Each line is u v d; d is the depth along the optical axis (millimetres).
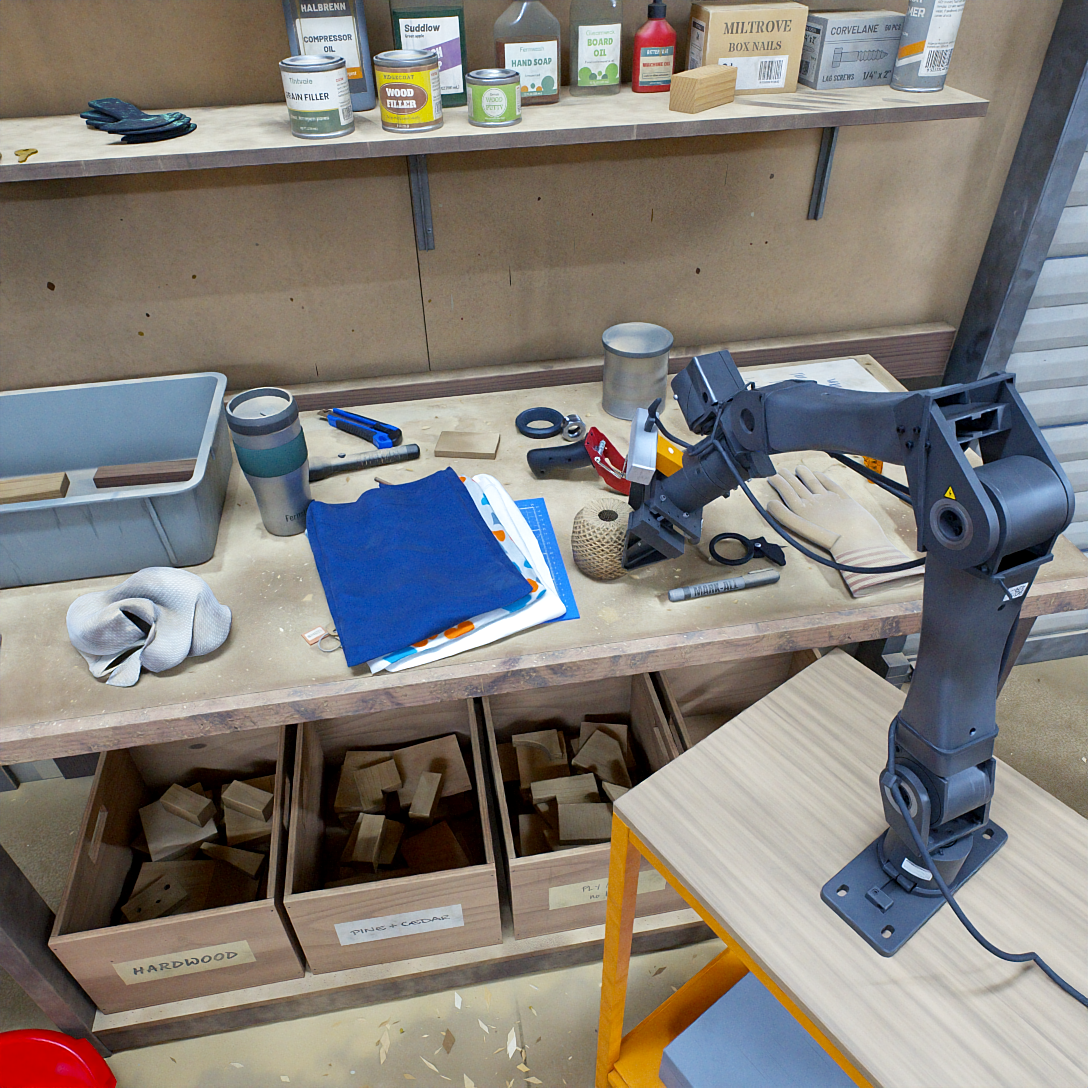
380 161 1179
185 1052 1406
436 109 964
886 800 730
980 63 1235
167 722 869
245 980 1372
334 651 934
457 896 1318
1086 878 770
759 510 825
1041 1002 688
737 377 862
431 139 952
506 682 919
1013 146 1321
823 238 1363
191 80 1081
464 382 1372
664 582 1012
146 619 896
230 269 1235
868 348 1464
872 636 977
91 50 1043
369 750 1693
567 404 1353
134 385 1167
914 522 1093
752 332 1448
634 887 933
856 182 1314
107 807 1446
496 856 1565
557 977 1489
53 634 964
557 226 1278
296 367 1347
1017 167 1325
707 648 941
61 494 1158
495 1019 1437
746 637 941
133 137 948
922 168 1319
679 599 979
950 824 729
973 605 596
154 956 1278
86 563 1019
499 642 939
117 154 918
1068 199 1340
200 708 874
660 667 947
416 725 1668
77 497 951
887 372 1414
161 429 1207
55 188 1131
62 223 1159
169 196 1161
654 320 1403
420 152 958
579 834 1434
